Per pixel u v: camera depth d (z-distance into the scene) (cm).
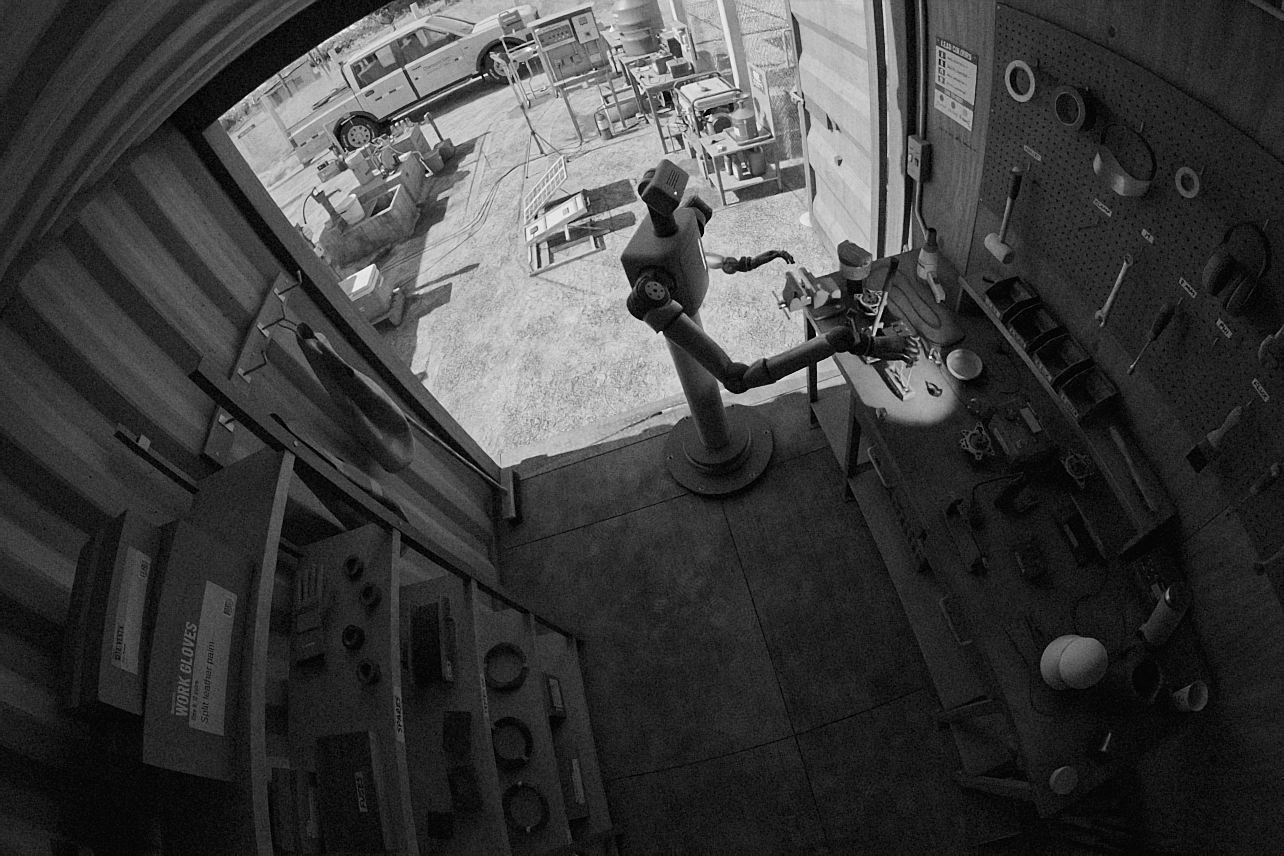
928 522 129.3
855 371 162.5
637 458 272.6
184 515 89.1
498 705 162.7
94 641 39.0
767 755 178.1
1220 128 48.0
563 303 362.0
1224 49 37.7
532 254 410.7
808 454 250.3
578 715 192.2
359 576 112.8
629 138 503.8
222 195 118.1
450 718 122.9
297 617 106.3
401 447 183.7
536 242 415.4
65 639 41.0
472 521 245.0
